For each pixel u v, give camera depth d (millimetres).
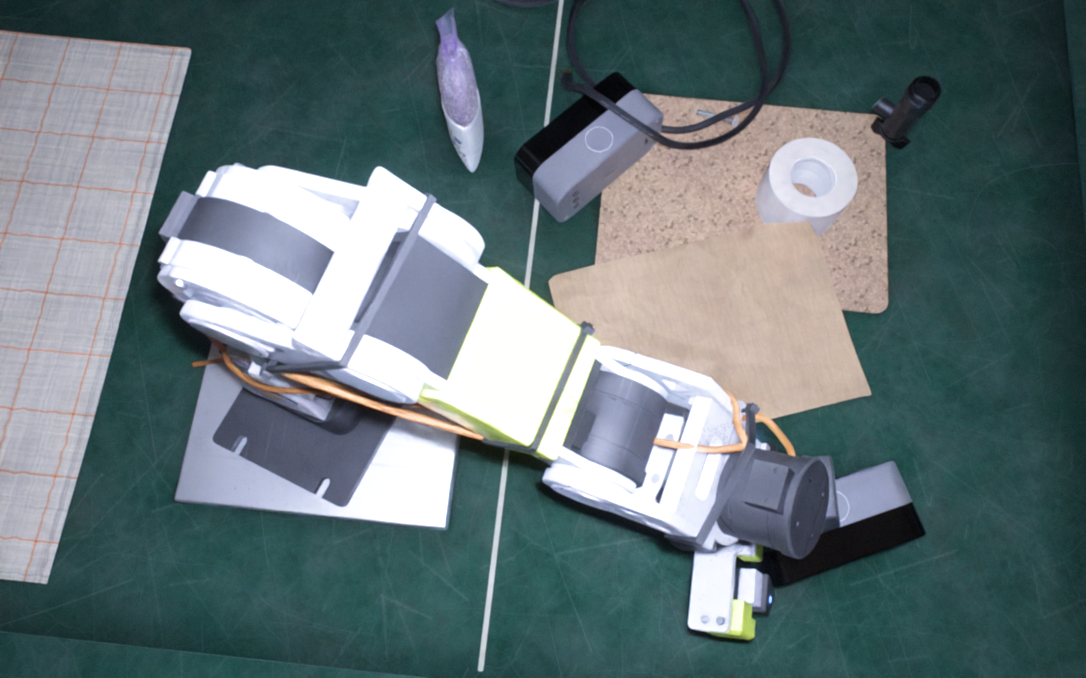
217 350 694
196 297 362
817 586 655
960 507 674
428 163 765
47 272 729
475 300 356
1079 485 680
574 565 659
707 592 535
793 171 727
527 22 812
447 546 663
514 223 747
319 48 801
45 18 810
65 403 694
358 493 659
